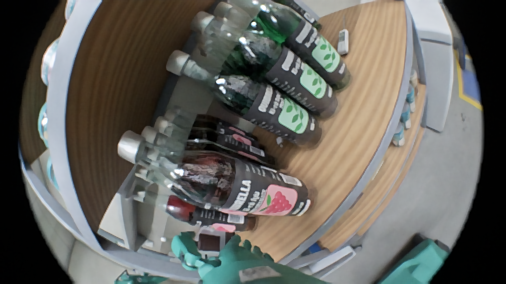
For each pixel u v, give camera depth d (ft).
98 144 0.474
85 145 0.349
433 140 1.272
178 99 1.552
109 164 0.652
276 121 0.730
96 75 0.304
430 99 0.972
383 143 0.526
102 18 0.166
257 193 0.540
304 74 0.675
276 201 0.580
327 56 0.674
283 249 0.729
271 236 0.876
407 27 0.348
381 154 0.560
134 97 0.786
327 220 0.617
